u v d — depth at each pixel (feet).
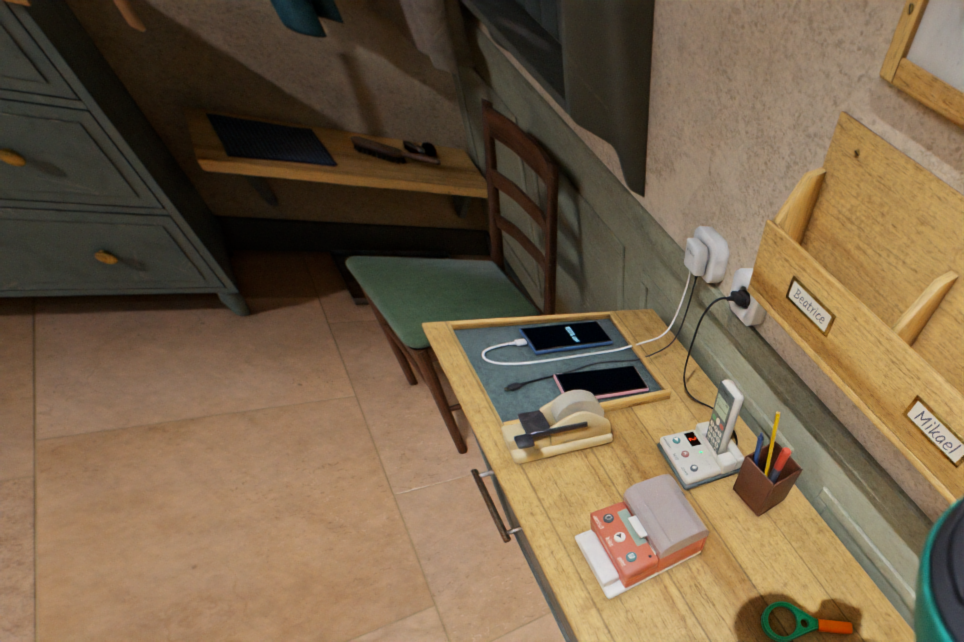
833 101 1.628
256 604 3.217
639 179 2.760
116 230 3.661
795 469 2.246
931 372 1.432
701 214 2.473
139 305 4.265
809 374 2.261
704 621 1.839
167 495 3.421
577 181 3.559
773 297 1.883
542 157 3.363
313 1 3.395
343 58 4.556
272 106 4.511
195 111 4.195
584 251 3.970
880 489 2.096
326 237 5.479
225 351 4.300
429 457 4.406
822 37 1.574
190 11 3.860
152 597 3.036
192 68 4.074
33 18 2.848
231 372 4.195
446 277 3.986
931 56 1.306
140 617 2.954
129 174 3.503
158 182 3.652
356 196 5.403
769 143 1.926
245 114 4.447
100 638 2.828
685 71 2.165
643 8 2.146
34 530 3.025
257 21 4.096
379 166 4.754
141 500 3.342
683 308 2.993
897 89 1.443
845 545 2.547
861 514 2.341
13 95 2.991
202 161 3.848
